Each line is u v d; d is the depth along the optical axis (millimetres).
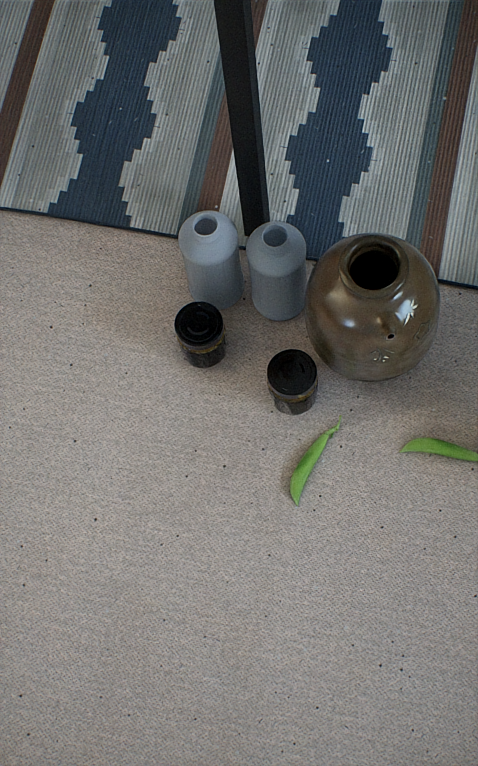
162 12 2228
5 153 2155
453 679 1845
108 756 1836
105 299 2065
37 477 1975
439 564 1899
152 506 1951
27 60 2211
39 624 1902
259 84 2171
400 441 1963
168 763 1828
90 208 2113
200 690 1859
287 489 1948
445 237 2062
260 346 2025
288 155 2125
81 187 2127
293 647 1871
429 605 1880
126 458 1977
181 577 1913
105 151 2146
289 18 2210
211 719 1845
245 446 1973
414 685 1845
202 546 1927
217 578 1910
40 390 2021
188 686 1861
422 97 2147
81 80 2193
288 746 1827
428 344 1872
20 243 2105
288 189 2105
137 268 2079
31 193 2128
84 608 1906
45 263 2091
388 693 1843
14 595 1918
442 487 1936
